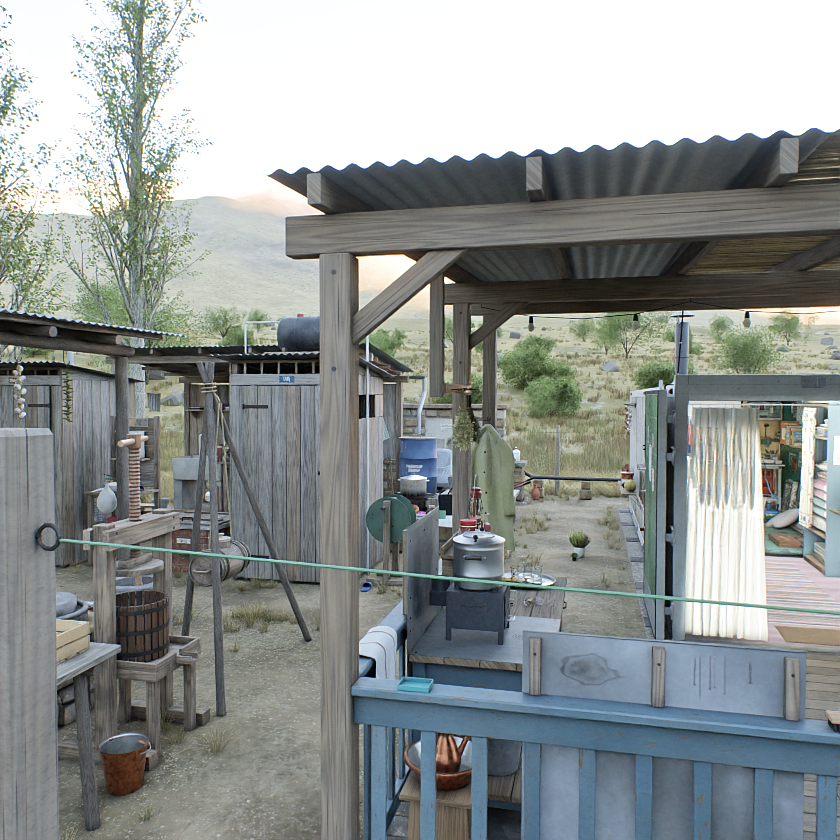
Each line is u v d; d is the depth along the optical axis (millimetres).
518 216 2117
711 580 5548
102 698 3599
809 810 3211
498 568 3147
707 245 3016
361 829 3072
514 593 3898
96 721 3611
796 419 10418
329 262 2240
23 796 924
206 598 6574
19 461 913
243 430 7179
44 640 958
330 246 2254
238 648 5273
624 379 39620
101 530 3572
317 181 2120
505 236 2127
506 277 5148
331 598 2271
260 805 3251
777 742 2012
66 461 7719
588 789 2144
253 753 3723
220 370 11607
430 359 3638
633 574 7490
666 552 5997
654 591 5502
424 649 3029
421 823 2267
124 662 3646
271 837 3015
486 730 2203
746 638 5354
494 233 2135
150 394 10999
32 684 938
